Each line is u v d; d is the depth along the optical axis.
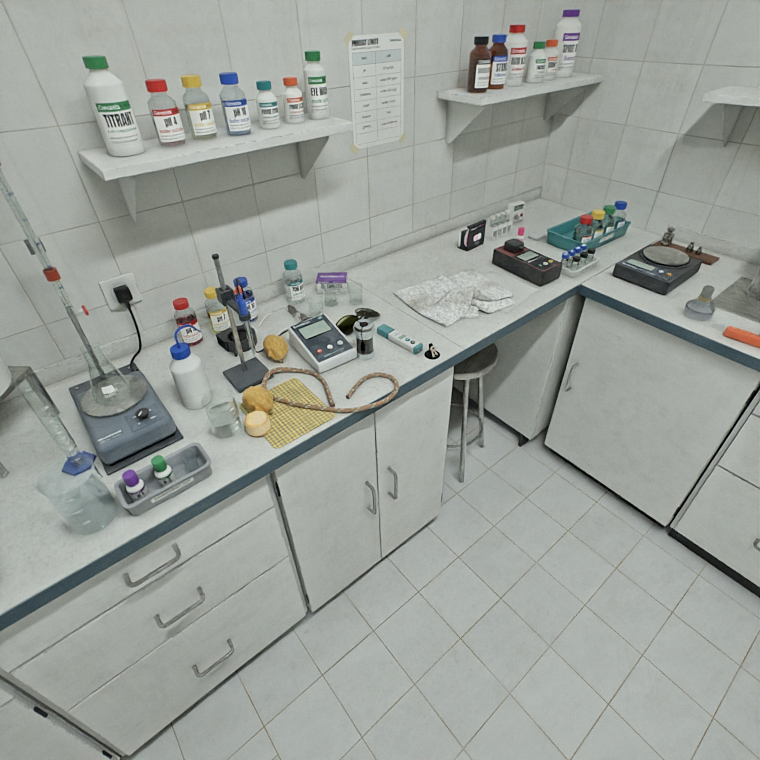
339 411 1.113
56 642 0.908
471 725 1.365
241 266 1.427
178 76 1.085
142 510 0.902
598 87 1.852
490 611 1.615
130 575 0.940
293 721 1.379
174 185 1.192
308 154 1.327
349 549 1.489
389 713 1.390
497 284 1.571
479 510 1.930
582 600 1.638
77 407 1.057
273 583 1.299
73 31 0.940
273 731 1.361
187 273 1.328
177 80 1.087
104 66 0.903
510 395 2.096
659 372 1.522
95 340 1.252
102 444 0.959
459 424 2.312
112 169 0.921
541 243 1.844
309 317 1.377
